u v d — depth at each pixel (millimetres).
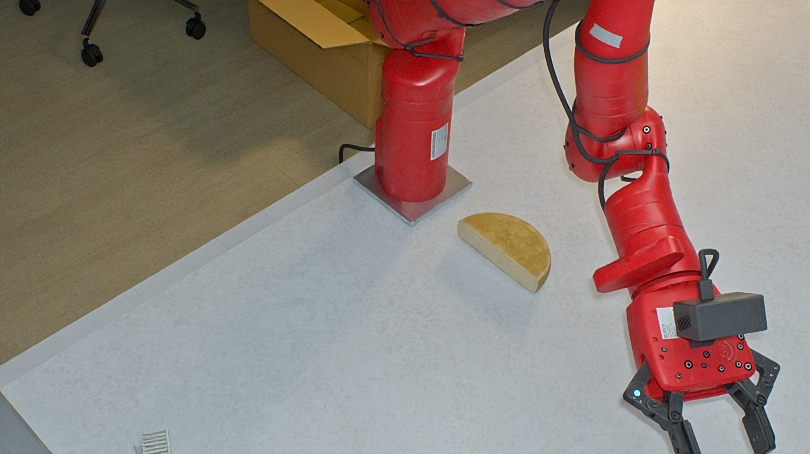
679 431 984
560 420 1224
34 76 2803
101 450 1178
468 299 1346
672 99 1637
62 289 2303
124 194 2510
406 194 1438
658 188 1078
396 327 1311
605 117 1047
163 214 2469
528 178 1504
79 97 2750
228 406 1223
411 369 1267
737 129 1592
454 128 1574
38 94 2753
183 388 1238
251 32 2925
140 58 2871
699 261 1056
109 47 2900
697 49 1728
